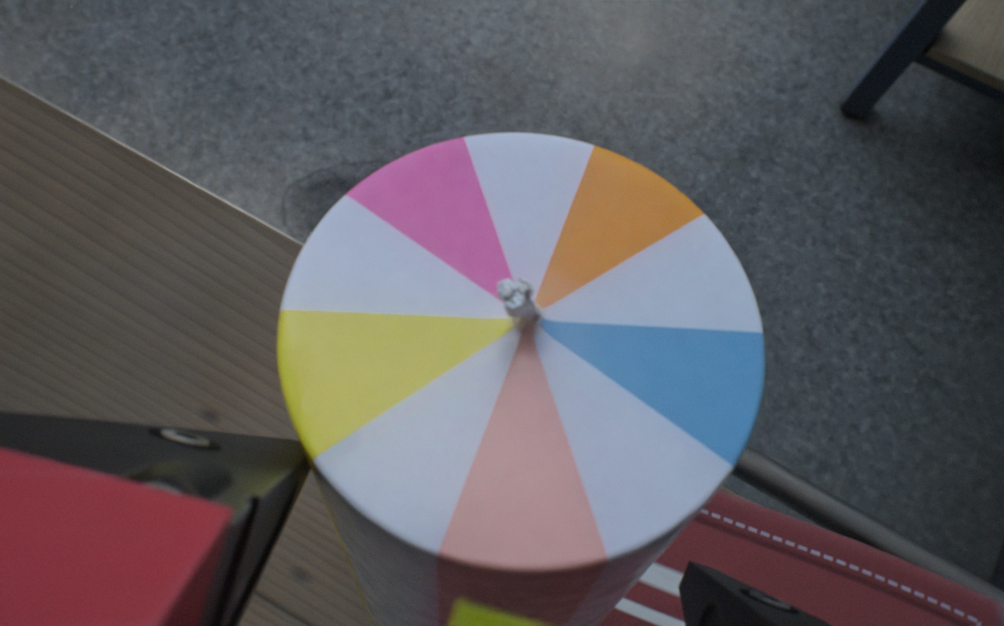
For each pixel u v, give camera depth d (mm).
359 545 132
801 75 1444
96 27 1359
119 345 303
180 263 314
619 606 286
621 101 1400
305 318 122
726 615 125
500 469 114
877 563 297
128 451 92
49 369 298
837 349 1292
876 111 1433
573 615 143
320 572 284
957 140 1427
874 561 297
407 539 109
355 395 117
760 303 1306
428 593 130
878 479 1234
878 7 1500
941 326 1318
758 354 125
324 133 1336
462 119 1365
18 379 296
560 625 149
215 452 106
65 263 310
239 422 297
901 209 1378
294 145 1325
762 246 1337
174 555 66
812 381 1273
